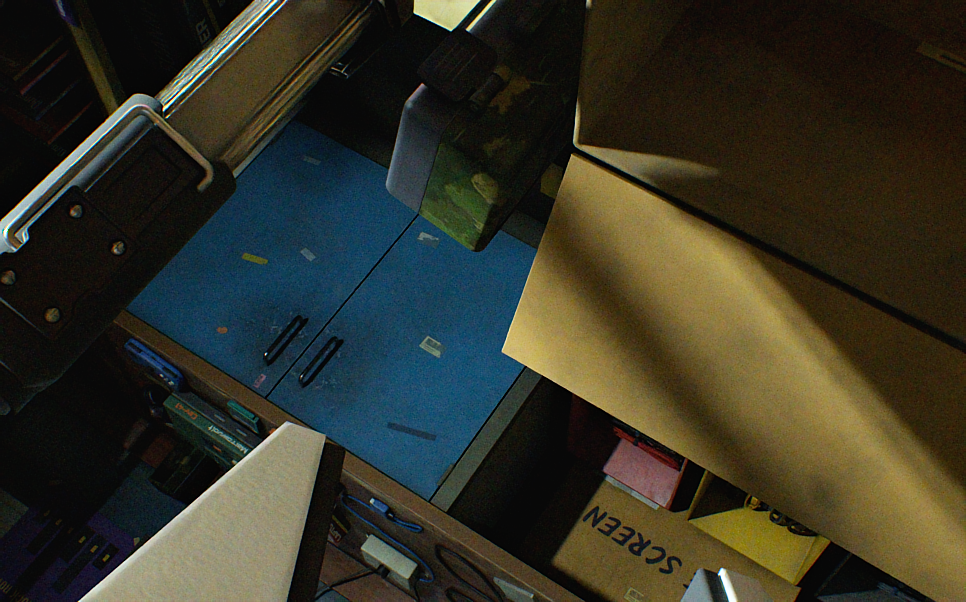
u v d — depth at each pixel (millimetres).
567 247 475
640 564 2654
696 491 2519
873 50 477
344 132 2748
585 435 2782
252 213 2593
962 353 411
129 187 317
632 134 455
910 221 433
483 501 2591
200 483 2953
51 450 3028
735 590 96
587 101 432
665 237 452
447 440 2308
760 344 449
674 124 457
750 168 446
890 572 460
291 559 76
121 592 66
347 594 2804
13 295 296
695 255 448
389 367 2392
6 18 2065
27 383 307
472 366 2392
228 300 2478
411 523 2269
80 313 307
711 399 470
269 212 2594
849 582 2594
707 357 463
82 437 3046
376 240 2554
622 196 454
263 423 2344
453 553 2239
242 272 2514
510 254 2532
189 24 2340
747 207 437
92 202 307
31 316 297
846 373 436
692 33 482
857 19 485
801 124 457
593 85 429
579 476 2765
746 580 99
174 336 2434
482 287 2490
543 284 488
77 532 2910
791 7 489
